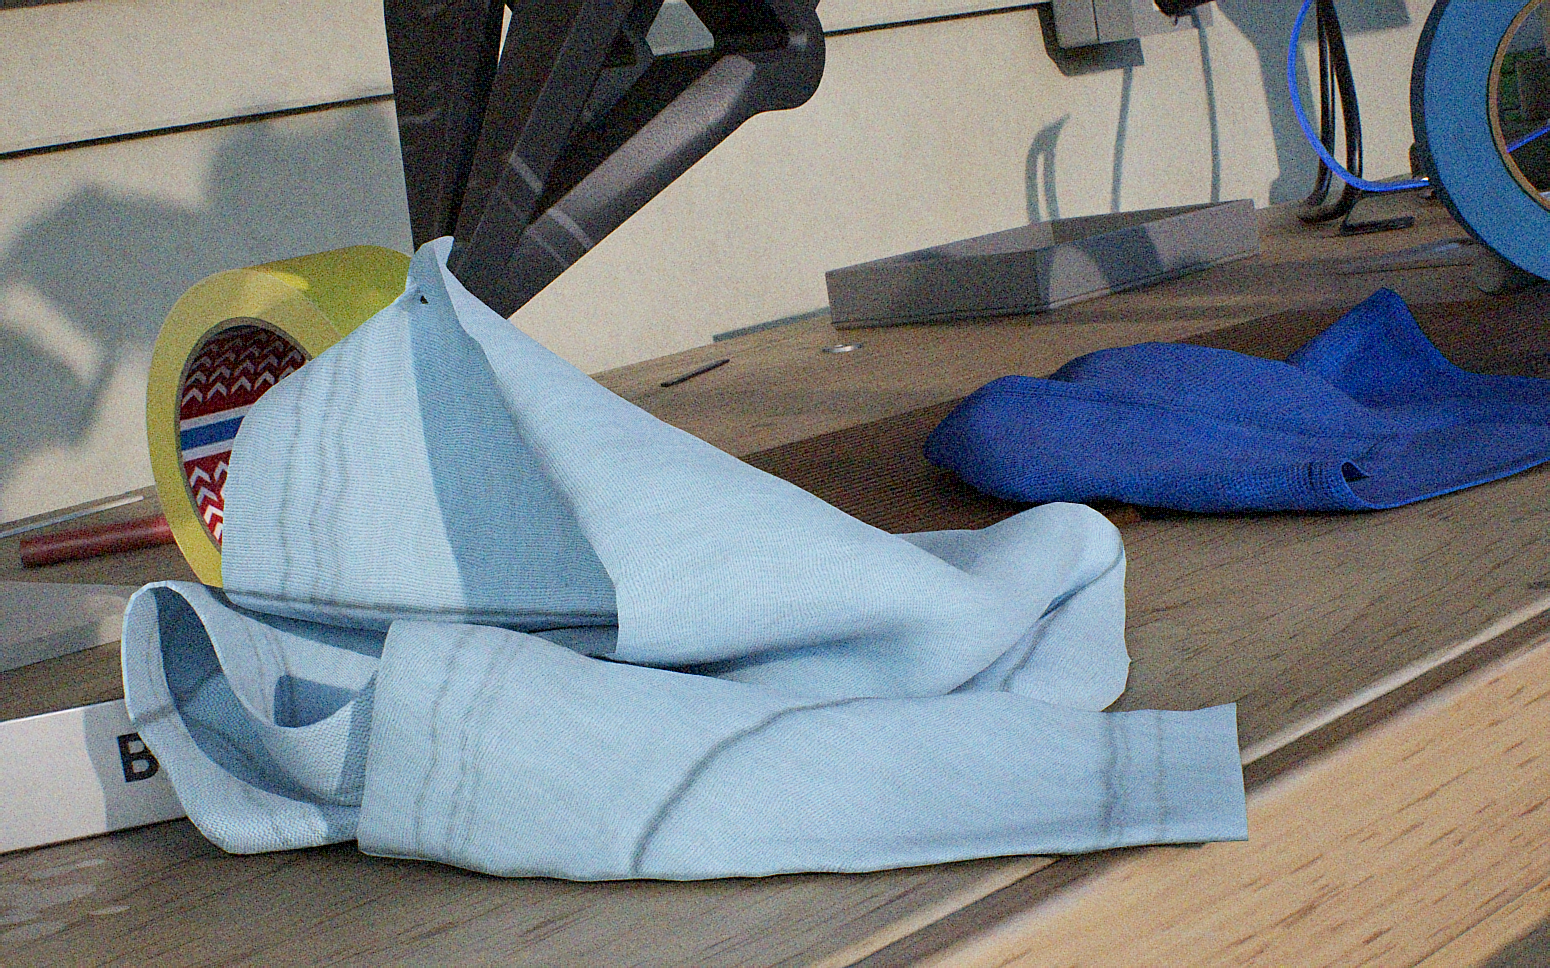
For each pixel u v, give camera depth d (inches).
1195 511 24.19
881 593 16.55
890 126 55.93
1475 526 22.05
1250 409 26.63
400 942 15.26
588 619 17.54
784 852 15.30
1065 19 59.01
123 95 42.62
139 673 18.21
